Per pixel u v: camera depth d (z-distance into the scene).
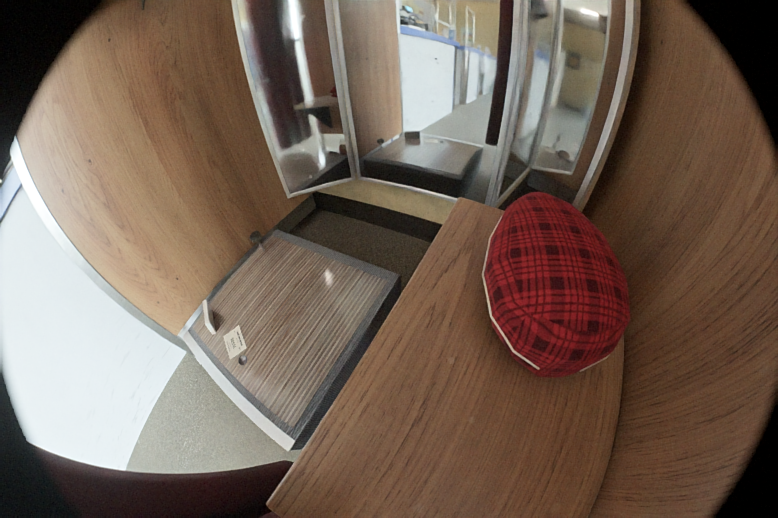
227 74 0.358
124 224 0.290
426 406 0.162
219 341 0.490
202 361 0.452
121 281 0.312
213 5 0.158
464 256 0.254
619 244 0.236
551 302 0.132
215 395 0.544
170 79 0.228
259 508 0.184
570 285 0.130
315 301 0.559
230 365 0.451
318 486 0.121
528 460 0.123
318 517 0.103
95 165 0.157
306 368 0.454
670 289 0.113
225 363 0.453
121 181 0.244
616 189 0.260
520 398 0.157
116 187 0.237
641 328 0.147
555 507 0.088
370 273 0.608
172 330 0.498
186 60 0.229
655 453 0.055
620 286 0.125
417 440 0.145
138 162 0.270
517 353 0.153
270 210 0.749
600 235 0.159
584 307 0.121
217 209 0.552
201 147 0.419
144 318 0.394
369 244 0.913
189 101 0.314
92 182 0.166
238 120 0.478
